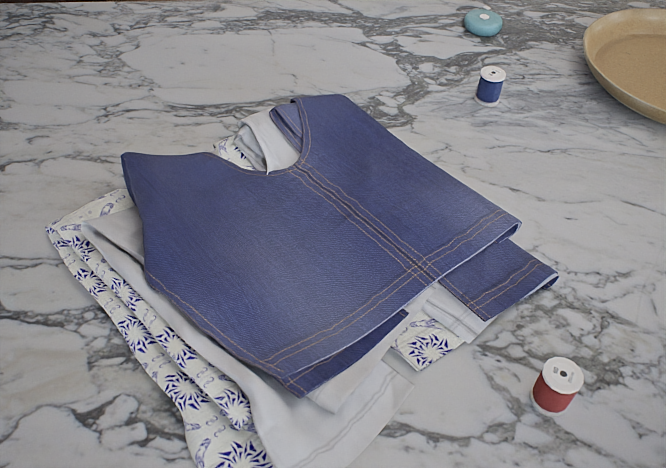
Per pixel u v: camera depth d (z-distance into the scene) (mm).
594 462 419
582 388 457
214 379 422
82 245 503
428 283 489
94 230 508
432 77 724
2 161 592
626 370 469
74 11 786
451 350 471
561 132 664
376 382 449
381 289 489
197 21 784
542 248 549
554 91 716
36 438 412
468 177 608
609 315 503
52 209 553
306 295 486
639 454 424
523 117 679
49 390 435
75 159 599
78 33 751
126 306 473
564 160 633
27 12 779
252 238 519
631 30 800
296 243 521
